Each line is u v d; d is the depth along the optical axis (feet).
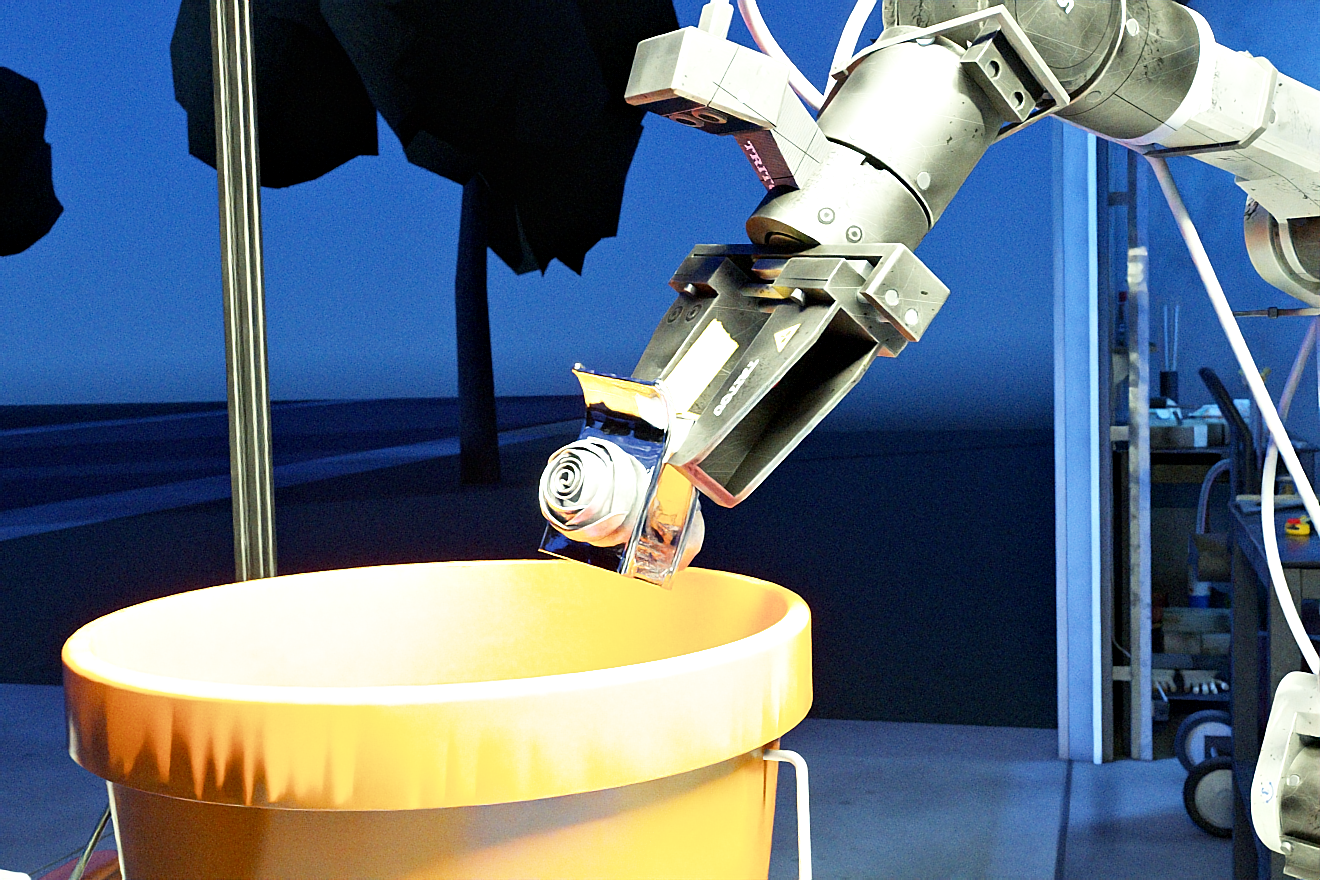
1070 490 14.493
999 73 1.791
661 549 1.766
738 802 1.632
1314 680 2.488
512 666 2.218
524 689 1.418
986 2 1.802
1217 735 13.679
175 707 1.452
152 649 1.923
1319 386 2.579
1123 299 18.859
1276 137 2.118
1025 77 1.812
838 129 1.808
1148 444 14.421
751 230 1.870
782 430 1.717
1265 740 2.505
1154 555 19.349
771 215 1.794
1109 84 1.943
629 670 1.467
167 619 1.960
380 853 1.446
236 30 3.118
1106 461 14.382
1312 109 2.158
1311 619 12.255
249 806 1.425
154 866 1.564
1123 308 18.866
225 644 2.048
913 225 1.809
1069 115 2.006
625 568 1.676
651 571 1.765
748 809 1.657
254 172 3.176
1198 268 2.297
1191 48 1.982
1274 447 2.763
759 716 1.585
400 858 1.447
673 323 1.948
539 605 2.216
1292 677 2.521
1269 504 2.798
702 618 2.075
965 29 1.843
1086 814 13.008
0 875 3.973
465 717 1.404
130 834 1.598
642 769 1.470
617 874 1.512
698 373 1.894
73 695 1.591
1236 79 2.067
